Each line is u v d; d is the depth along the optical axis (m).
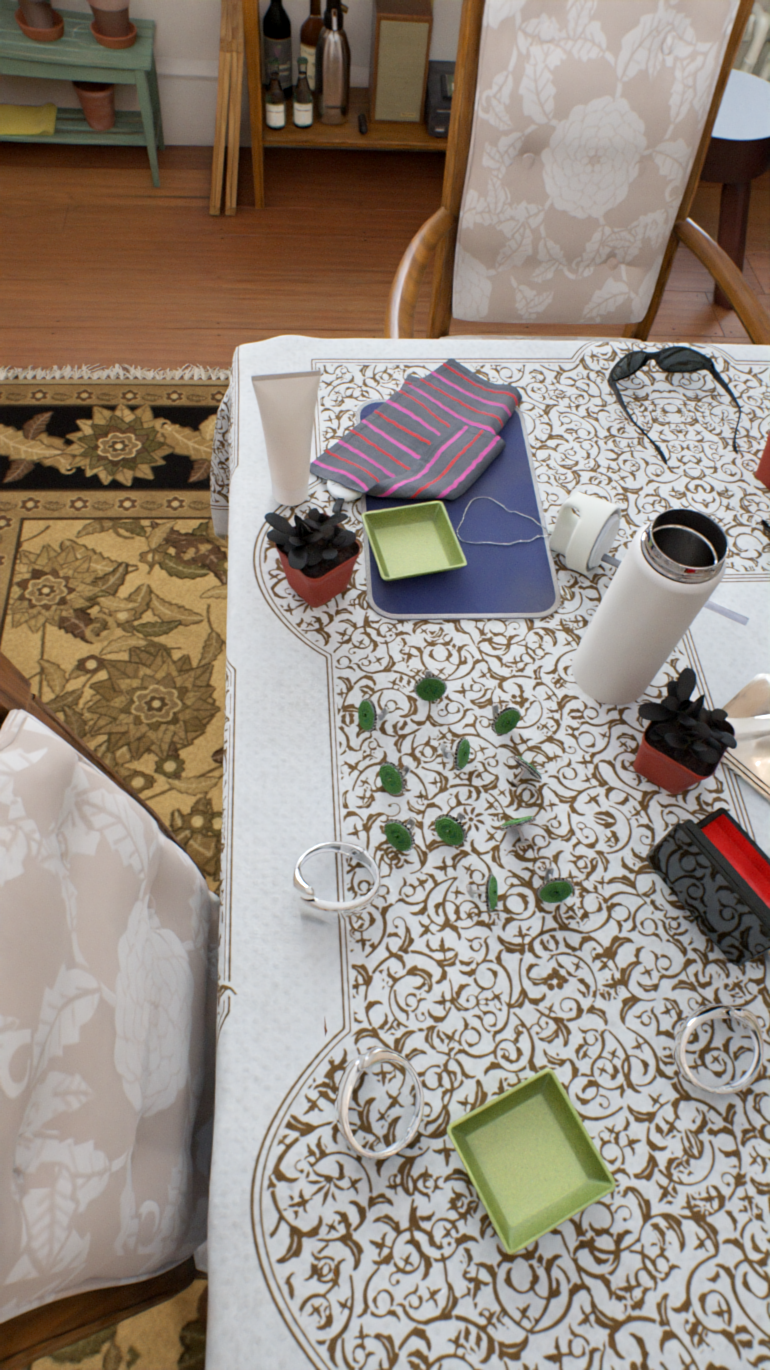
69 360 2.081
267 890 0.661
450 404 0.963
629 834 0.712
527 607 0.825
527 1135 0.584
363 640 0.795
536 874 0.688
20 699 0.547
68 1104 0.487
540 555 0.861
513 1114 0.591
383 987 0.634
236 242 2.380
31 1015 0.453
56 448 1.915
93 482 1.870
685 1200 0.574
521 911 0.672
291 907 0.659
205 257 2.334
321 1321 0.526
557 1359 0.525
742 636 0.828
